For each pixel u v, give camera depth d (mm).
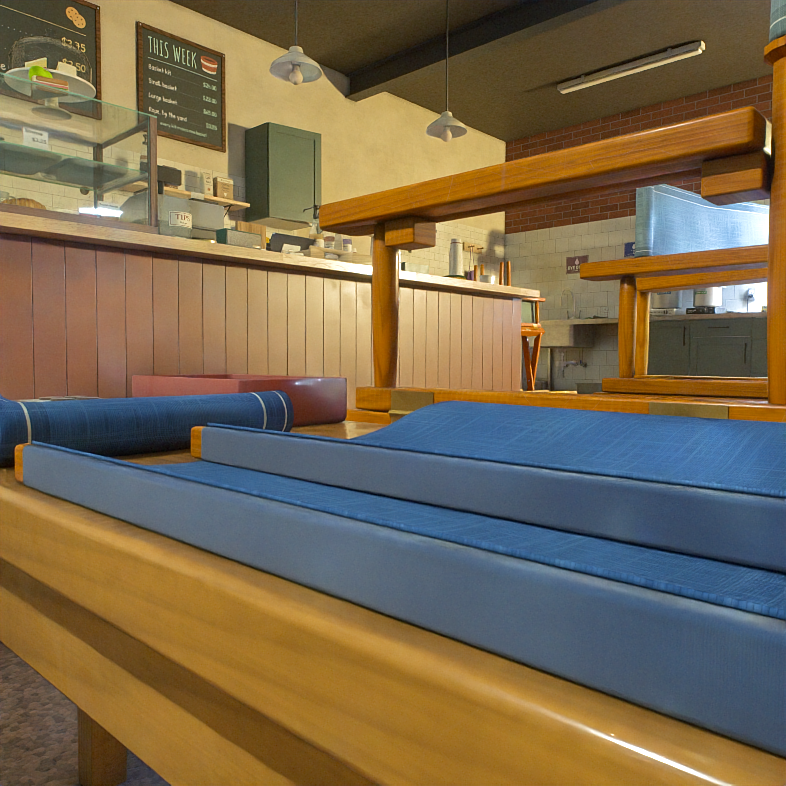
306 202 5248
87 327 2251
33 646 296
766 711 83
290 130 5137
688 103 6401
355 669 122
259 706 142
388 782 117
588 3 4395
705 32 5178
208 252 2442
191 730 207
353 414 662
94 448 325
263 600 142
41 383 2152
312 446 258
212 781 199
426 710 111
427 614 120
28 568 233
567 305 7319
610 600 97
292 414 408
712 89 6252
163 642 170
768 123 420
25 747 874
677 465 281
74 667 266
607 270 1021
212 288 2588
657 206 1277
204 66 4951
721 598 90
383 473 233
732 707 86
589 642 99
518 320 4137
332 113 5876
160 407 350
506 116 6974
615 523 176
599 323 6413
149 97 4653
